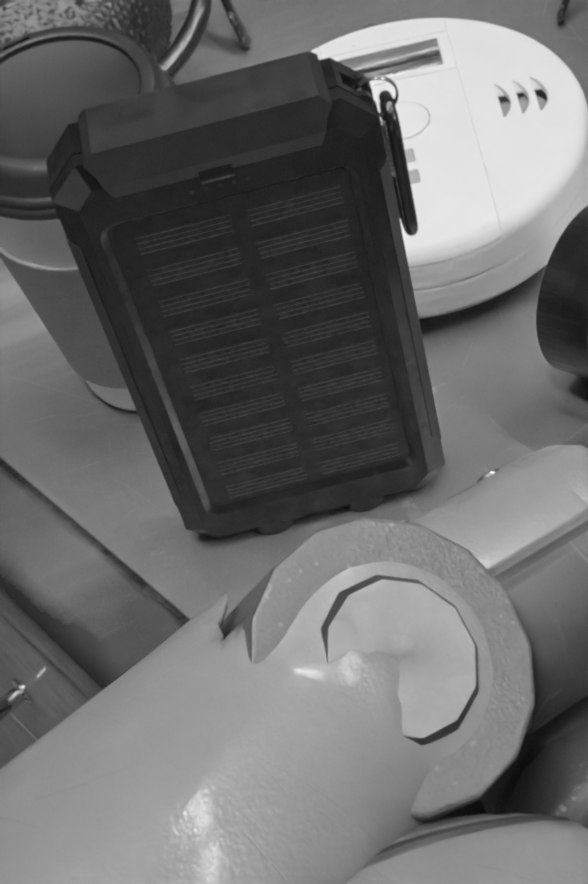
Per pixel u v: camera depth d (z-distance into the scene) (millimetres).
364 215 381
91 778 108
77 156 362
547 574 127
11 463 501
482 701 120
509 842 113
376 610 119
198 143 358
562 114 501
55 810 106
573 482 133
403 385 426
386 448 446
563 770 128
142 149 358
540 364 487
